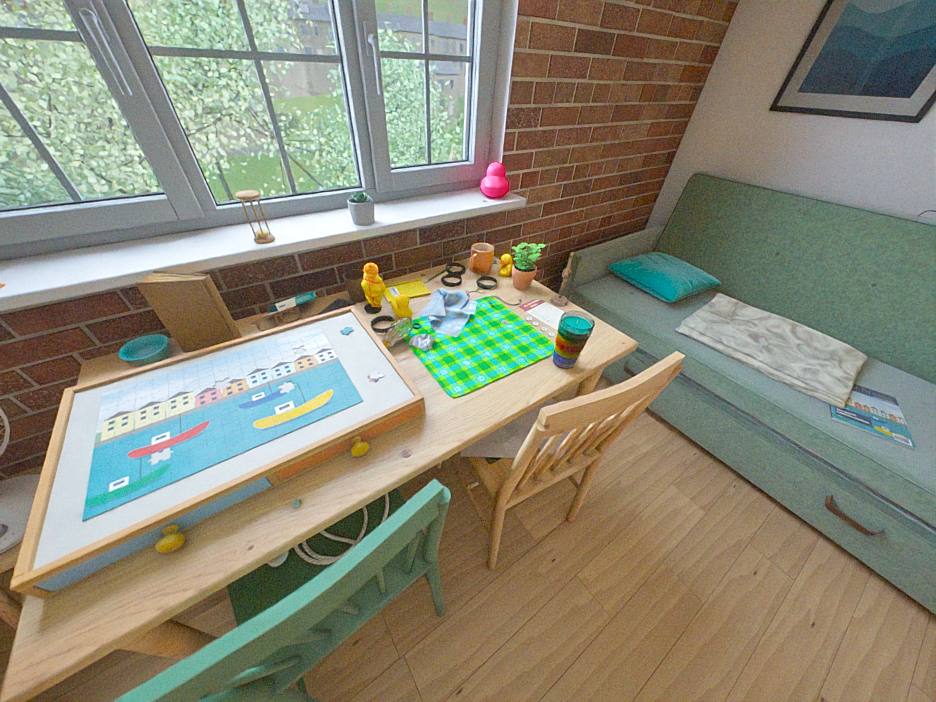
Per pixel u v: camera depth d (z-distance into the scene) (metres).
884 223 1.318
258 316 0.977
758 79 1.593
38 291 0.702
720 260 1.790
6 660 0.939
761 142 1.661
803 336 1.437
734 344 1.395
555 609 1.069
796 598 1.114
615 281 1.857
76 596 0.461
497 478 0.919
